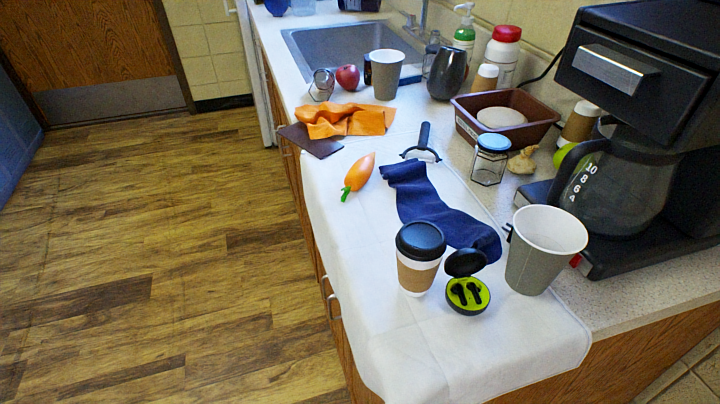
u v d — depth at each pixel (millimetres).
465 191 712
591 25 476
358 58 1587
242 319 1549
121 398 1321
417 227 493
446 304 527
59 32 2420
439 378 448
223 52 2673
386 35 1495
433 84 953
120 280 1707
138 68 2684
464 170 764
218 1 2468
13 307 1607
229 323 1536
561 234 518
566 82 506
